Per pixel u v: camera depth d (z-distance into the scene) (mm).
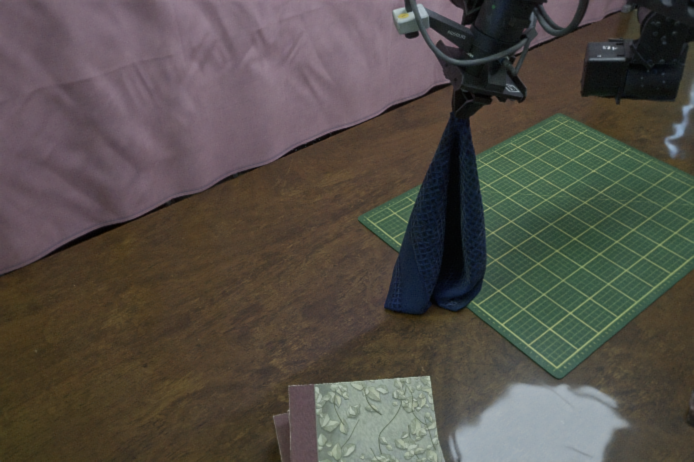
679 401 824
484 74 723
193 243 1060
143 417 806
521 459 761
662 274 999
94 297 966
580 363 870
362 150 1277
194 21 989
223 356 879
